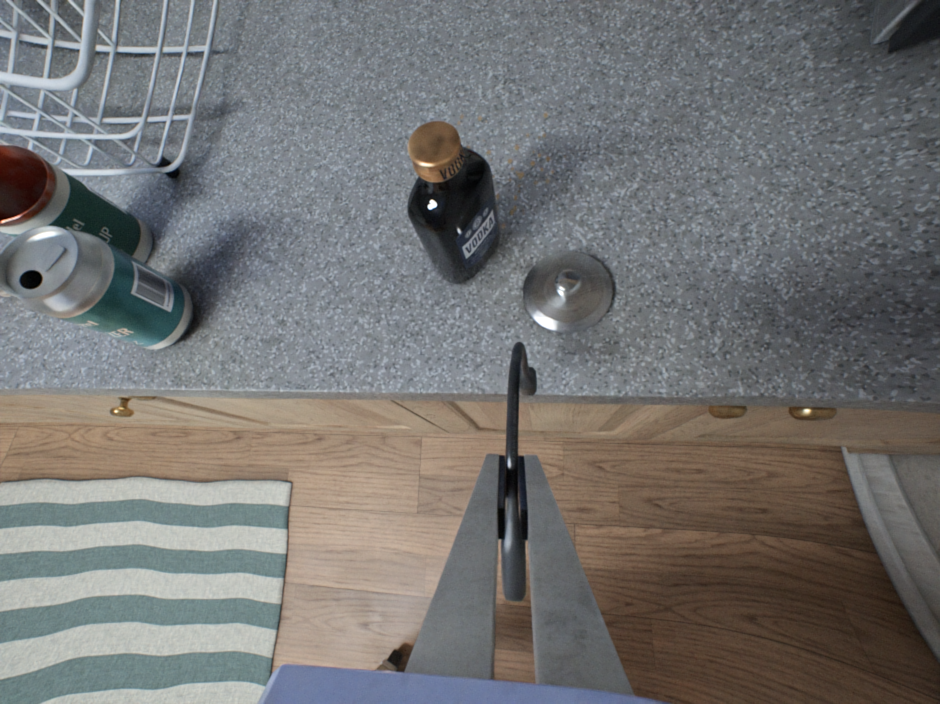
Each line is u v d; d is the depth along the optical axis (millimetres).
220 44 546
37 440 1540
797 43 408
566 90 441
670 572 1108
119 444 1481
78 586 1377
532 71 454
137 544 1377
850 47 399
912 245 352
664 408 648
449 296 409
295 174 476
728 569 1088
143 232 478
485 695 61
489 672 88
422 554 1224
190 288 463
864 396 331
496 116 448
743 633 1056
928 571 1002
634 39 441
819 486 1099
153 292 397
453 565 116
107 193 518
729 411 479
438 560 1213
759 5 424
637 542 1137
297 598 1254
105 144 538
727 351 354
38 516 1458
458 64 473
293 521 1311
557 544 122
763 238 371
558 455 1224
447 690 62
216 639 1262
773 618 1054
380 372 403
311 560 1274
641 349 367
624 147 414
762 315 356
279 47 527
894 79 386
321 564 1266
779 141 389
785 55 408
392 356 404
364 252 437
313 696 62
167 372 443
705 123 406
